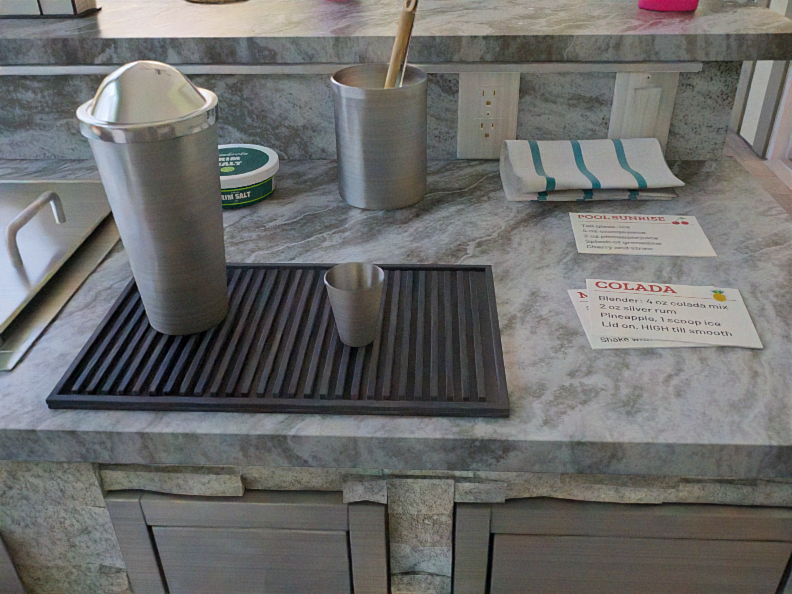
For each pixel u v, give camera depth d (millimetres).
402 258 692
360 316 533
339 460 496
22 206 767
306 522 565
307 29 862
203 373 530
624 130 871
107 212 758
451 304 613
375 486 545
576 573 581
